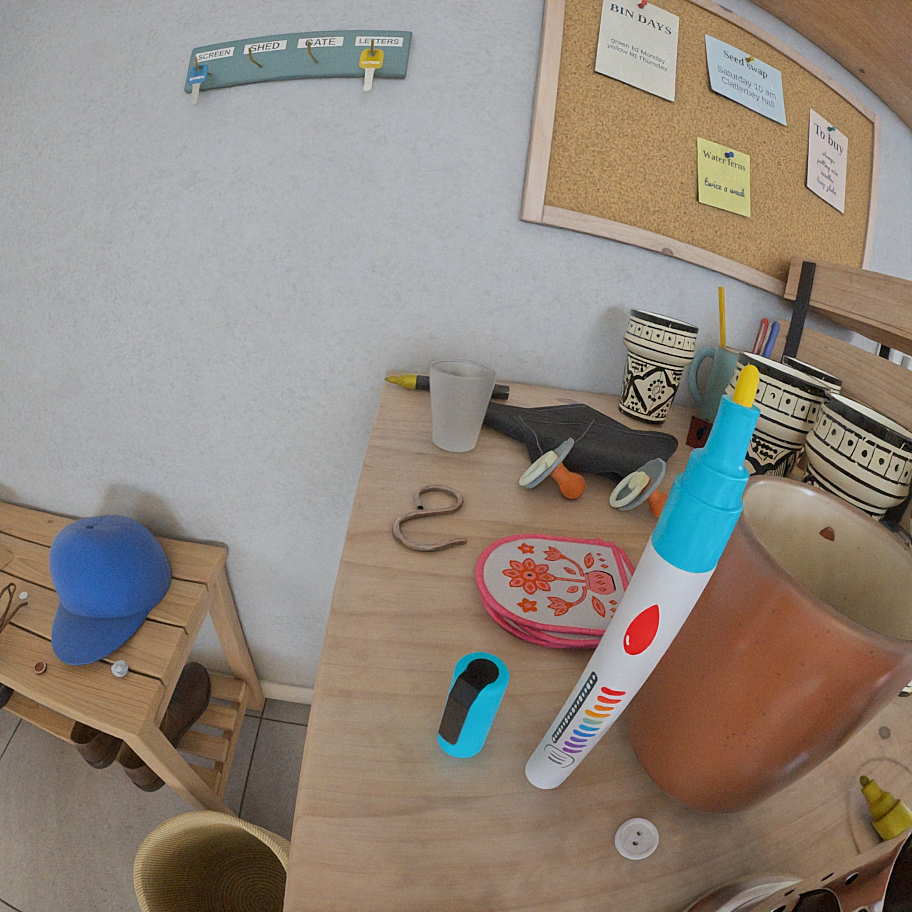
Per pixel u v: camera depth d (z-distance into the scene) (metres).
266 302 0.460
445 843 0.089
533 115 0.371
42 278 0.399
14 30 0.190
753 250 0.435
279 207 0.411
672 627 0.070
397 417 0.368
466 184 0.414
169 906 0.264
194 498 0.574
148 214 0.391
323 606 0.678
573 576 0.195
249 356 0.488
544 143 0.379
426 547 0.213
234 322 0.467
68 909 0.229
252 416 0.523
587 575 0.196
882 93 0.273
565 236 0.444
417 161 0.399
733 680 0.080
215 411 0.516
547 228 0.439
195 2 0.259
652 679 0.115
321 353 0.493
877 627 0.084
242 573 0.641
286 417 0.527
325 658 0.149
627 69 0.331
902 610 0.074
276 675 0.773
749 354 0.275
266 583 0.652
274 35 0.297
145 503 0.575
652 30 0.302
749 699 0.075
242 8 0.277
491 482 0.286
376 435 0.331
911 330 0.239
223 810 0.478
